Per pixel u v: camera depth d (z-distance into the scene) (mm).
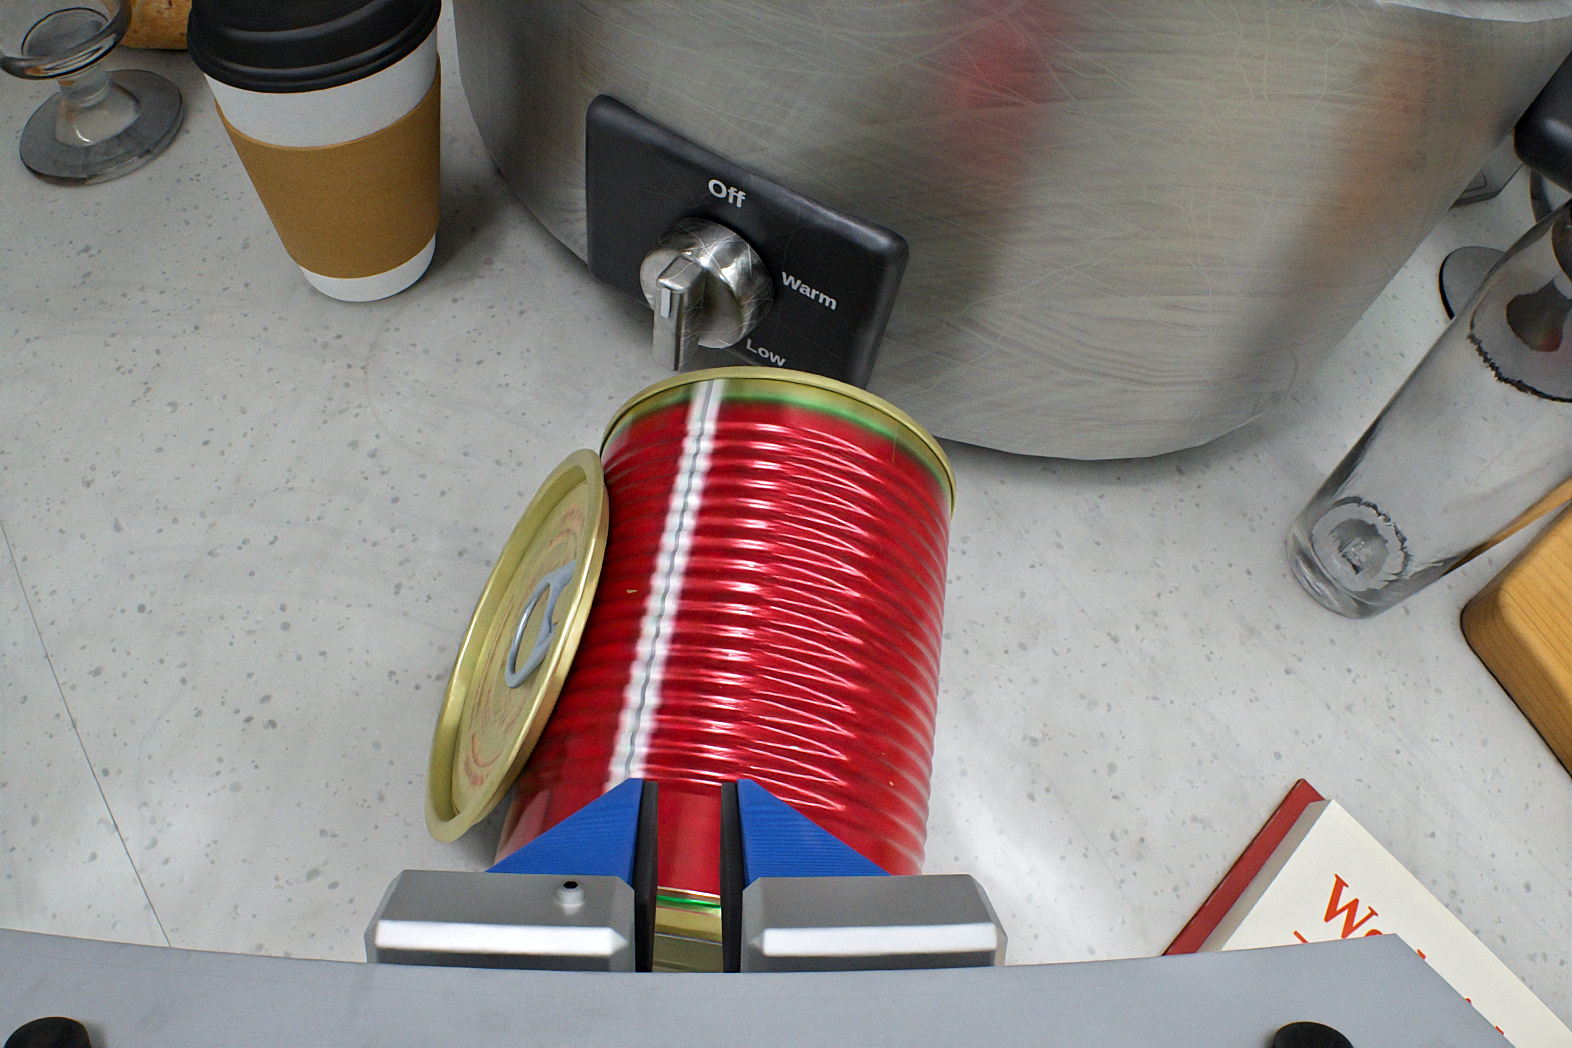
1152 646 298
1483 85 191
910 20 196
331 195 270
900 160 225
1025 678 288
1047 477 322
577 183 289
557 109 272
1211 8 175
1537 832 283
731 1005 76
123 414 291
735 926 109
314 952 229
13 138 342
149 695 253
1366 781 285
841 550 204
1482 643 306
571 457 238
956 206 230
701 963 238
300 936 230
